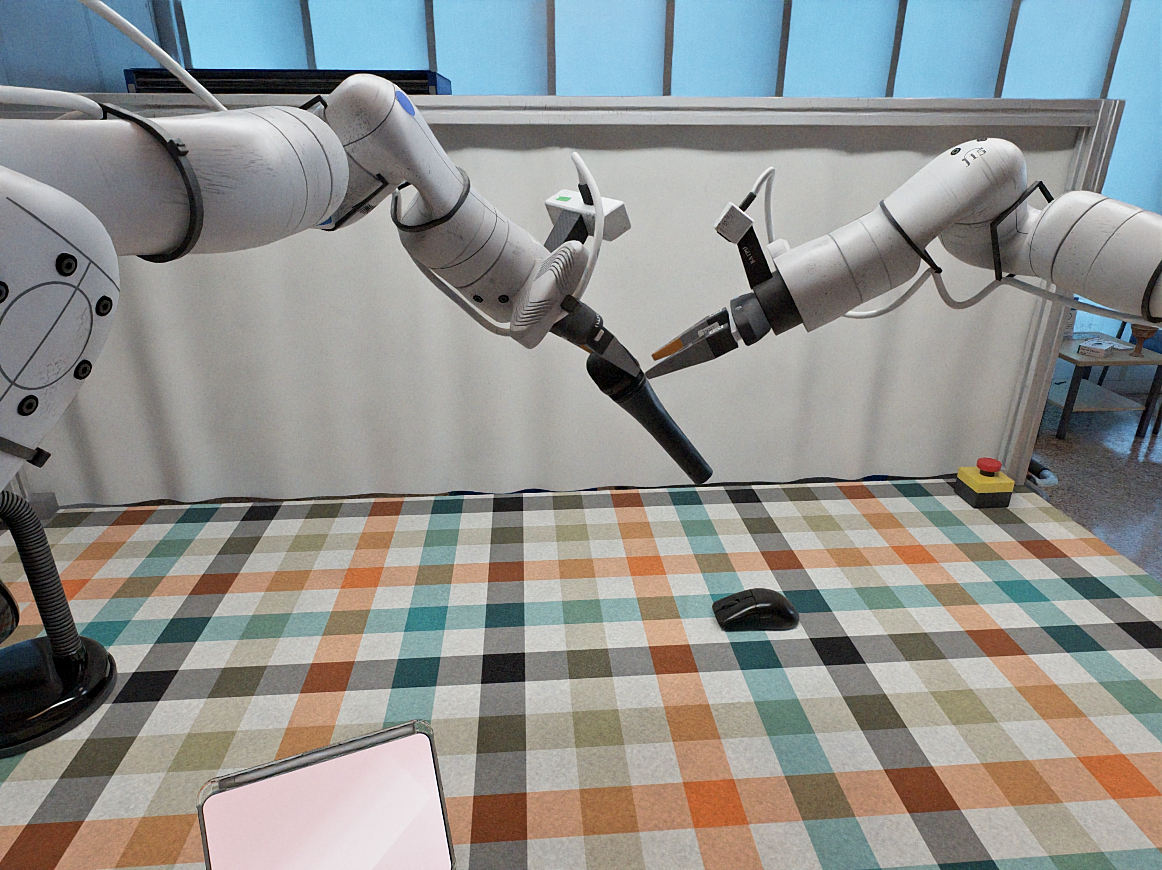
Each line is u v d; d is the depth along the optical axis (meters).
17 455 0.242
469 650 0.975
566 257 0.558
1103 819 0.739
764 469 1.432
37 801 0.756
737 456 1.418
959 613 1.052
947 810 0.749
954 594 1.095
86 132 0.313
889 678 0.928
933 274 0.634
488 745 0.826
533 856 0.700
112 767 0.796
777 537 1.245
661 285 1.267
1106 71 3.818
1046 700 0.893
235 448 1.336
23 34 2.540
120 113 0.332
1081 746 0.826
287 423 1.315
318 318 1.250
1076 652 0.974
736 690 0.907
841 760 0.807
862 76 3.750
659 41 3.625
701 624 1.027
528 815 0.742
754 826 0.731
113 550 1.202
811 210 1.239
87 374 0.258
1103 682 0.922
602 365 0.697
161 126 0.338
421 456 1.359
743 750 0.820
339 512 1.322
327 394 1.303
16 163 0.289
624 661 0.956
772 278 0.657
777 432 1.399
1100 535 2.968
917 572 1.149
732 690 0.907
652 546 1.218
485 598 1.082
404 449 1.353
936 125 1.154
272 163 0.374
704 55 3.664
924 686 0.914
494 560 1.177
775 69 3.710
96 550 1.202
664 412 0.729
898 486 1.424
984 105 1.147
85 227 0.238
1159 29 3.758
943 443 1.440
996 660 0.959
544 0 3.523
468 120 1.097
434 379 1.307
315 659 0.958
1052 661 0.958
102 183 0.316
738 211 0.614
